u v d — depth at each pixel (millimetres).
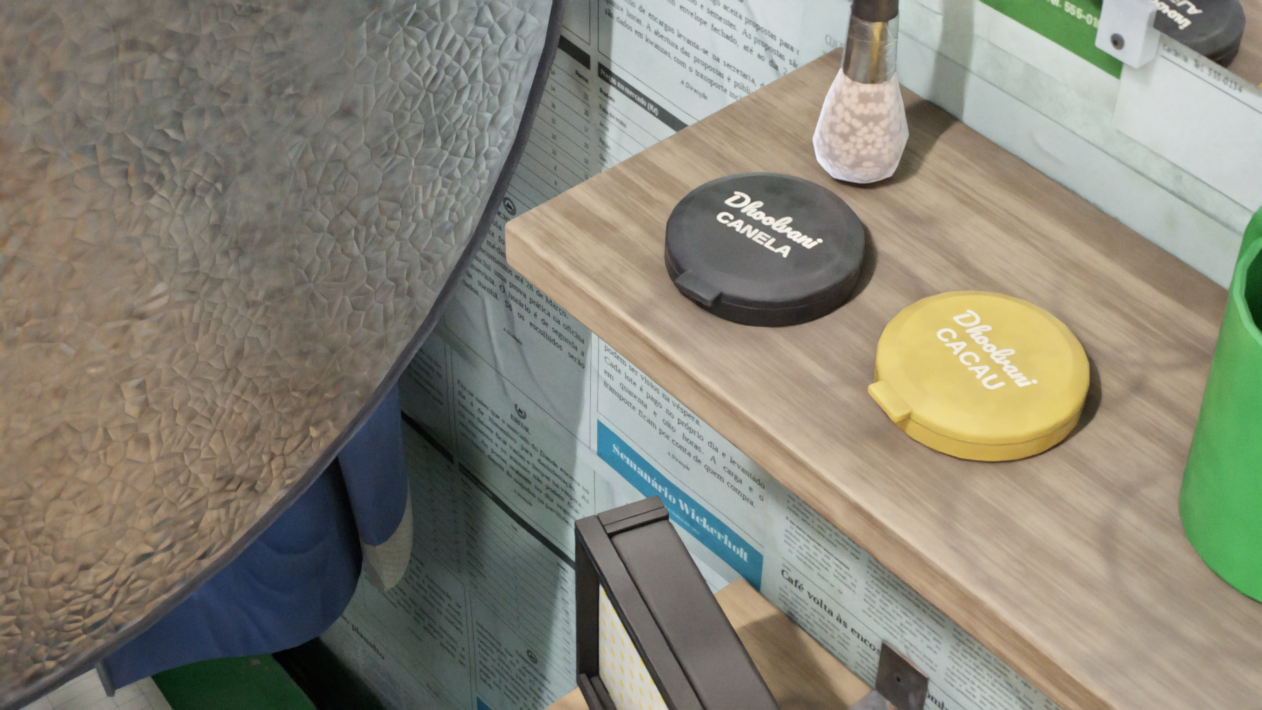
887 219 739
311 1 793
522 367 1158
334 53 816
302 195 850
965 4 751
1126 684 593
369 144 859
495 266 1128
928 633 965
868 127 727
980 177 756
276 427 917
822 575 1015
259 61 793
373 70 835
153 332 833
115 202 781
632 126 959
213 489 910
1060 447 660
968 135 774
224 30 772
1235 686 593
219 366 869
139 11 740
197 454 891
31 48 718
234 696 1583
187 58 769
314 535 1176
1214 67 676
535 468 1208
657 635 820
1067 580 621
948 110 786
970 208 744
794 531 1017
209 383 871
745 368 684
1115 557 627
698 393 686
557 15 889
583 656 922
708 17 875
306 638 1218
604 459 1135
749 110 783
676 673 806
